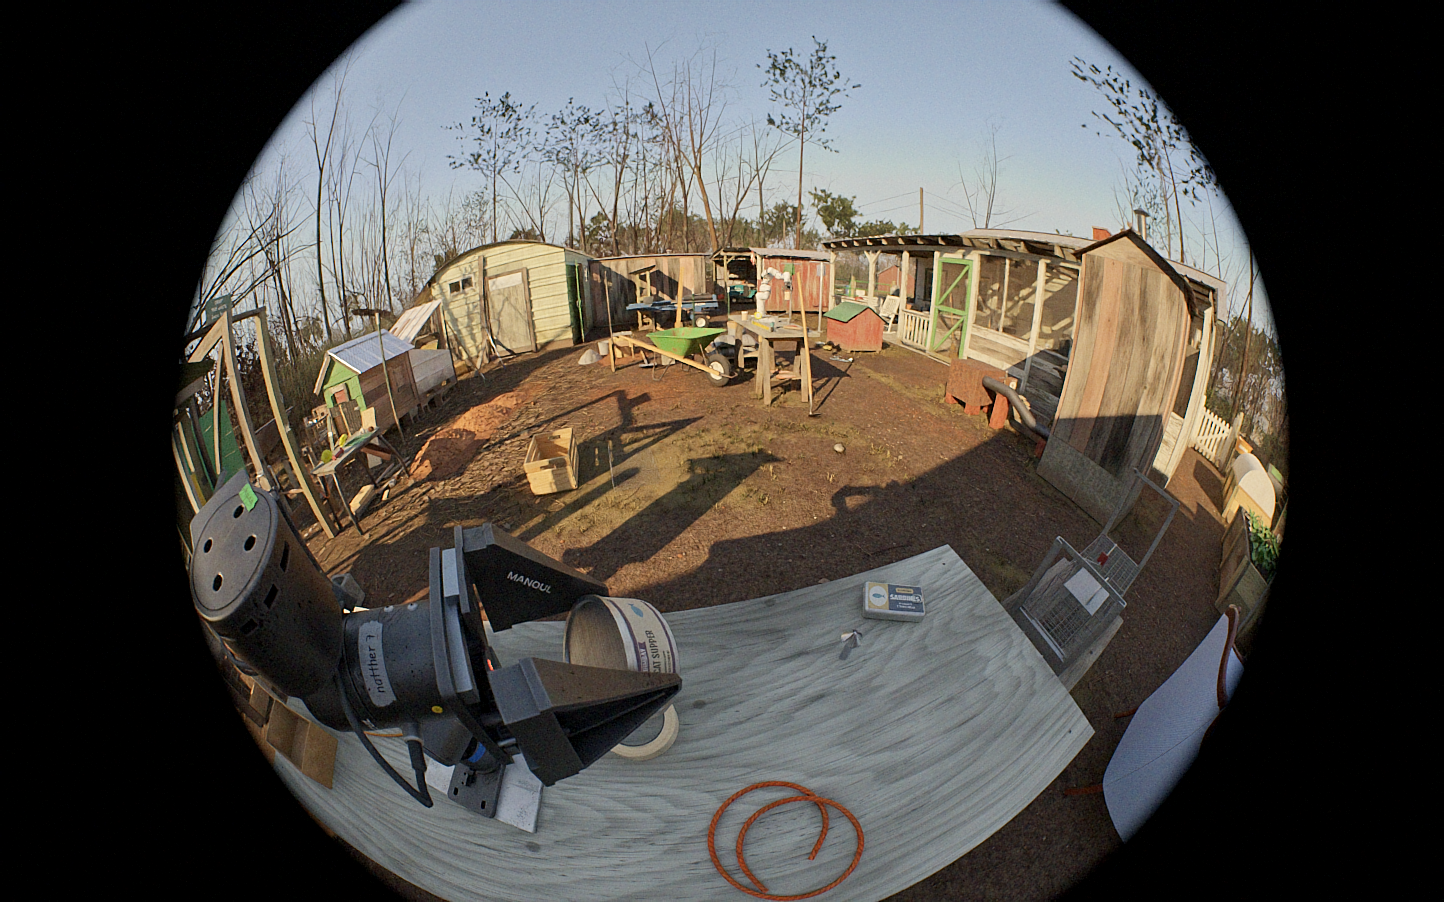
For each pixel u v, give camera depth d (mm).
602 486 2318
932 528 1846
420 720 75
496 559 160
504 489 2259
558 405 3793
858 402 3691
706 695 389
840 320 5855
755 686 400
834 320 6069
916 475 2367
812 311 12376
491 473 2448
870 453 2676
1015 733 249
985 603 471
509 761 90
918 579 548
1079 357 1688
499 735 97
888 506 2065
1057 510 1828
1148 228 7141
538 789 226
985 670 358
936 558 587
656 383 4343
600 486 2318
